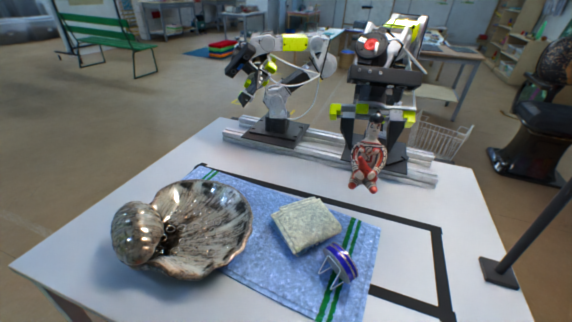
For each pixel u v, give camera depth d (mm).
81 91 3570
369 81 455
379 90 489
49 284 510
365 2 7629
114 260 559
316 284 526
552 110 2033
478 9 7028
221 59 5351
